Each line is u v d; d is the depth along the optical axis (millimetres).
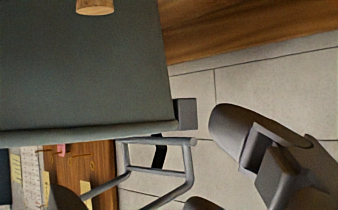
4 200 1693
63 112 250
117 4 301
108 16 291
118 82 289
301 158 172
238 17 580
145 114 312
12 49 234
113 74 286
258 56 590
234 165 636
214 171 674
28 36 241
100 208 970
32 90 238
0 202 1682
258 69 591
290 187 167
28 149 1471
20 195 1605
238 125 205
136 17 323
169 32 713
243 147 203
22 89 235
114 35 294
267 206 174
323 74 504
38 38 246
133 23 317
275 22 527
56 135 241
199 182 705
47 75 246
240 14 577
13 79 232
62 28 258
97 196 981
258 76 592
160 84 350
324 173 163
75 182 1085
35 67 242
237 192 632
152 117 322
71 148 1097
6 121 227
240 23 577
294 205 137
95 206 992
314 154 179
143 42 328
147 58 331
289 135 193
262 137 201
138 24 324
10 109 229
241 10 575
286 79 551
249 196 612
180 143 484
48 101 244
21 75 236
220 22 610
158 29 374
